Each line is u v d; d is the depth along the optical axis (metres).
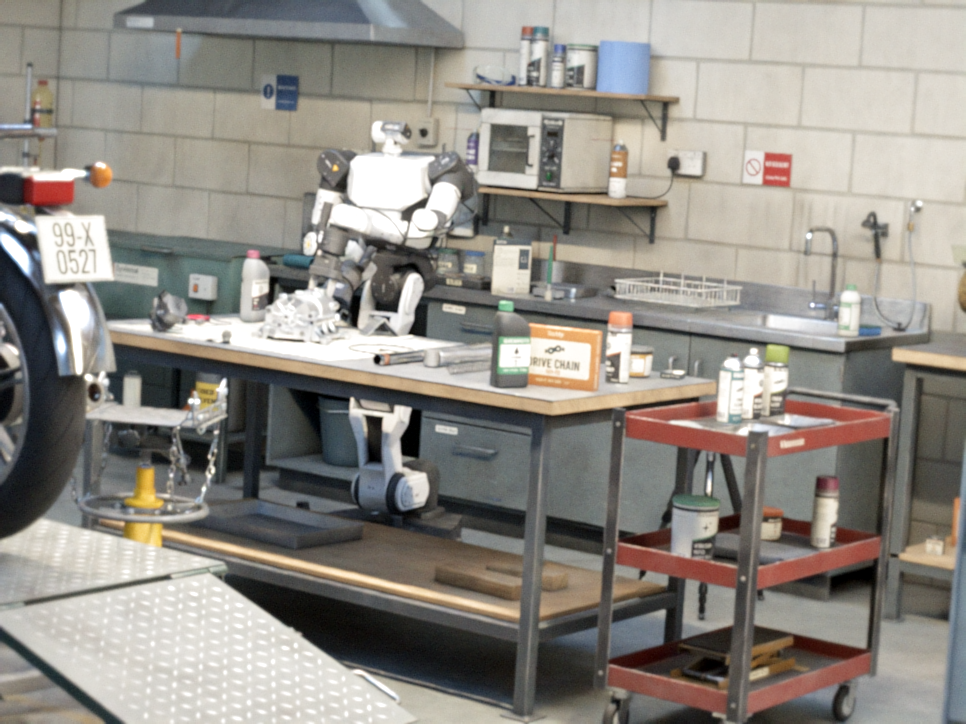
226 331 6.743
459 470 8.611
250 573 6.674
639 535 6.044
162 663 4.370
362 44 9.556
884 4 8.099
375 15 8.857
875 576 6.267
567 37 8.925
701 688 5.773
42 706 5.932
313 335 6.872
